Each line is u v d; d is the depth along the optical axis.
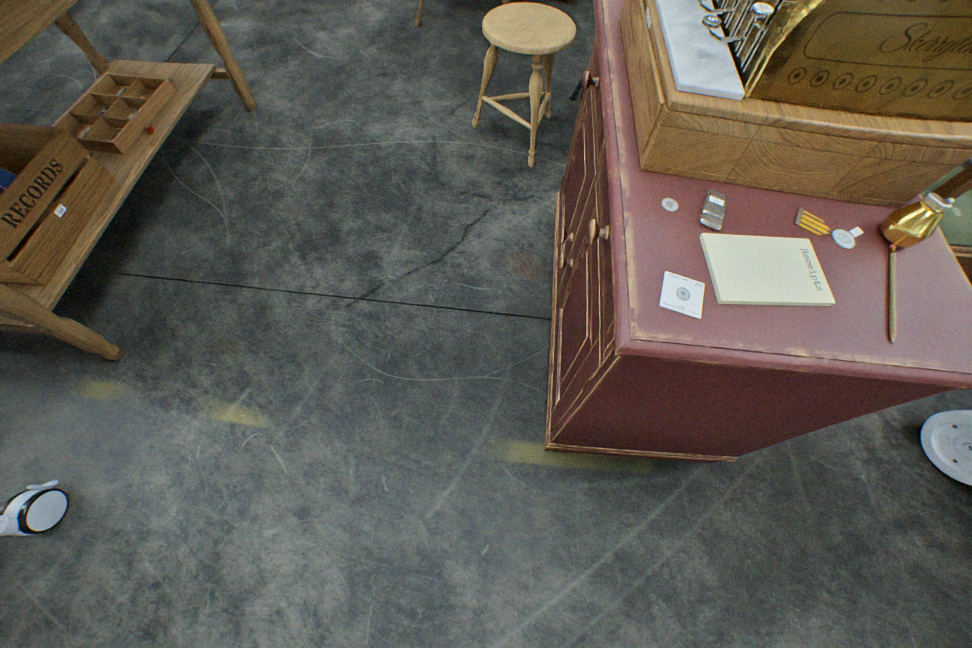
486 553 1.015
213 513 1.031
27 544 0.983
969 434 1.045
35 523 0.942
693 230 0.545
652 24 0.575
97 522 1.008
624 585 0.983
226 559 0.983
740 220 0.556
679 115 0.504
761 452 1.135
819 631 0.936
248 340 1.258
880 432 1.163
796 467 1.115
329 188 1.539
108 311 1.290
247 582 0.962
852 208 0.576
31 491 0.967
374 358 1.244
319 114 1.734
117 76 1.478
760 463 1.121
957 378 0.462
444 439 1.143
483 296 1.345
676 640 0.926
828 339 0.476
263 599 0.947
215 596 0.945
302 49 1.968
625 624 0.943
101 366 1.203
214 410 1.156
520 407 1.188
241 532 1.014
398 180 1.561
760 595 0.970
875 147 0.499
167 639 0.902
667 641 0.926
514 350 1.265
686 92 0.495
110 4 2.159
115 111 1.410
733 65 0.509
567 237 1.014
